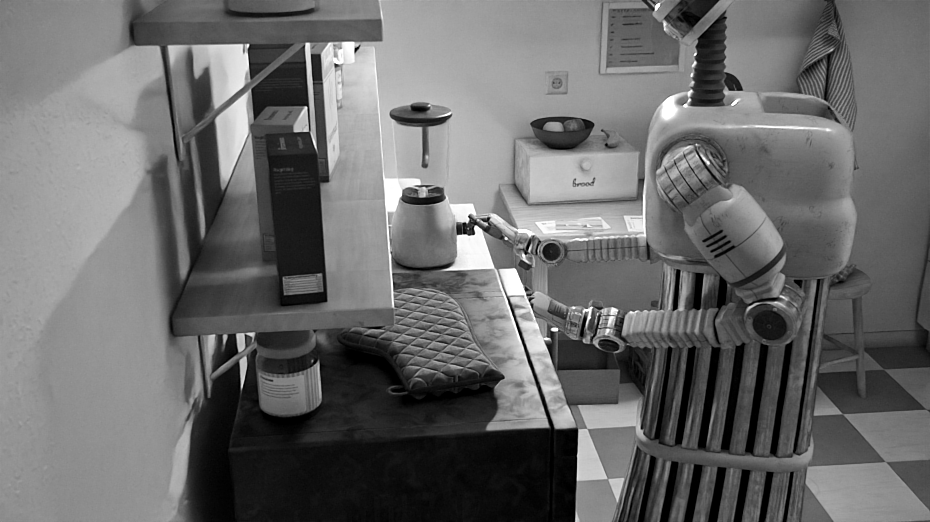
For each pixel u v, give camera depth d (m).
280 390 1.128
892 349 3.999
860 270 3.578
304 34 0.944
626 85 3.511
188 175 1.184
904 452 3.300
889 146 3.706
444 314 1.360
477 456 1.137
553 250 2.264
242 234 1.273
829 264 1.777
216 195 1.384
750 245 1.647
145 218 0.955
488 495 1.158
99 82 0.817
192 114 1.229
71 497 0.699
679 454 1.996
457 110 3.477
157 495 0.956
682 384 1.950
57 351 0.682
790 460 1.961
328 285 1.115
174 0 1.078
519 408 1.177
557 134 3.288
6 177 0.603
